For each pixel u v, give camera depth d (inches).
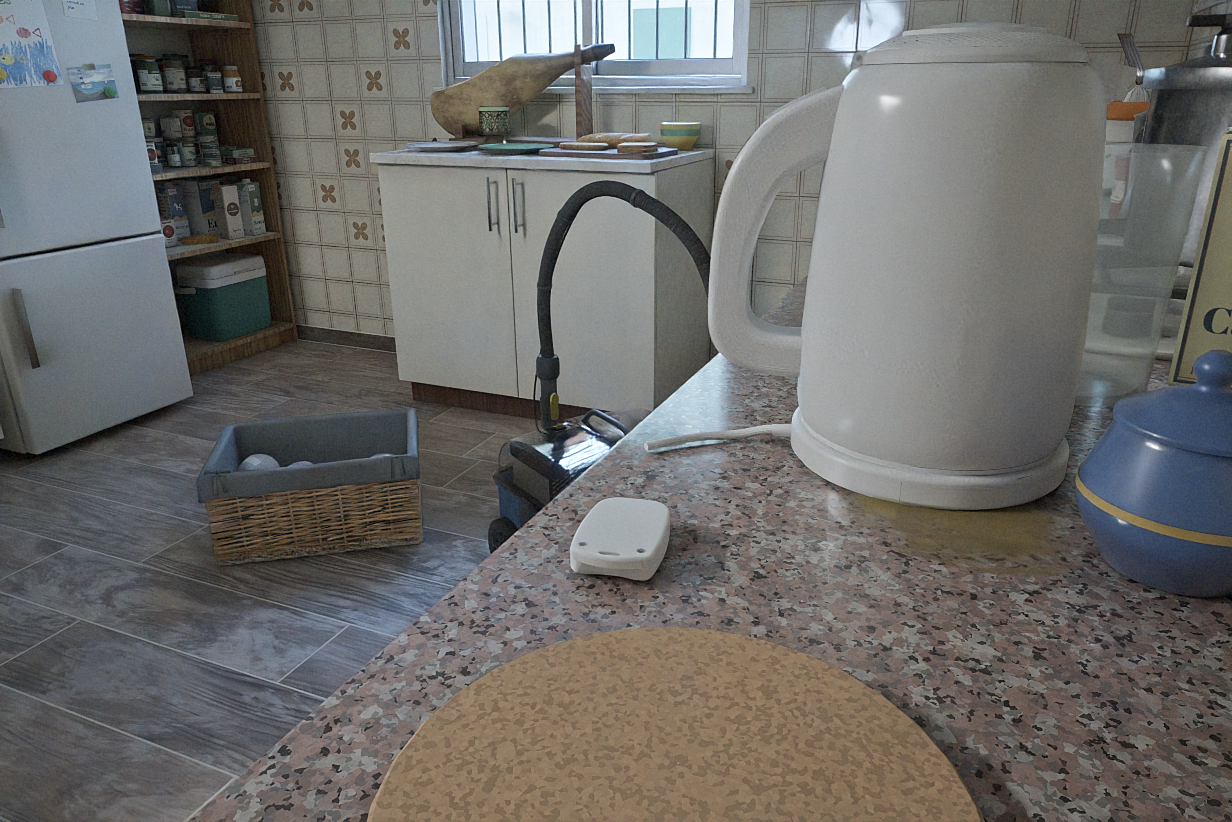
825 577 15.71
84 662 70.53
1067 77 15.86
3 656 71.32
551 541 17.00
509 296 112.60
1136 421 14.86
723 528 17.46
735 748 11.14
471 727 11.53
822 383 19.03
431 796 10.42
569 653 13.02
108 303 111.84
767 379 26.18
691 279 116.11
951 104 15.90
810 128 18.38
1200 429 14.17
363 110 138.33
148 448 112.01
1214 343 24.34
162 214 142.98
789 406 24.00
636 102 120.29
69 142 104.49
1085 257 17.13
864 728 11.48
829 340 18.61
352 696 12.72
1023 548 16.58
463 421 120.42
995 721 12.16
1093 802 10.79
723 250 19.66
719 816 10.11
